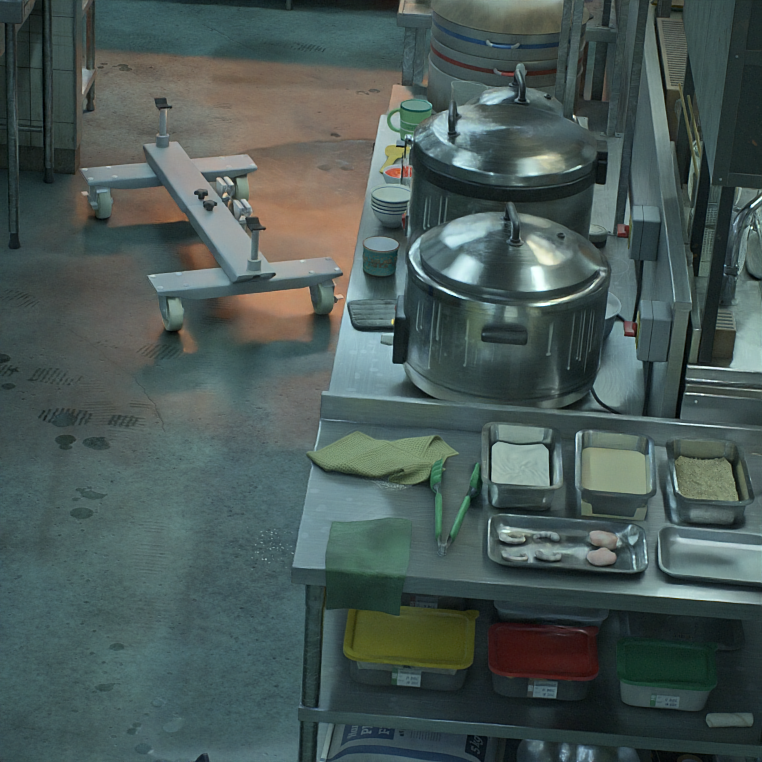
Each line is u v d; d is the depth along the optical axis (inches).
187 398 258.00
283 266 277.60
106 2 384.06
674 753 185.91
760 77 172.40
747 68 172.12
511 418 184.87
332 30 377.10
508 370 188.44
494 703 174.95
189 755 198.48
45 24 300.80
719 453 181.55
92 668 209.46
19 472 240.91
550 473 179.03
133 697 205.75
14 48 278.84
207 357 267.44
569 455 183.02
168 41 367.66
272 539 231.71
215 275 274.15
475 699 175.29
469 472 179.63
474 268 187.45
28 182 311.86
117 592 221.21
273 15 382.49
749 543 171.46
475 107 215.75
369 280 215.50
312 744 174.84
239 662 211.73
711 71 183.49
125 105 340.47
